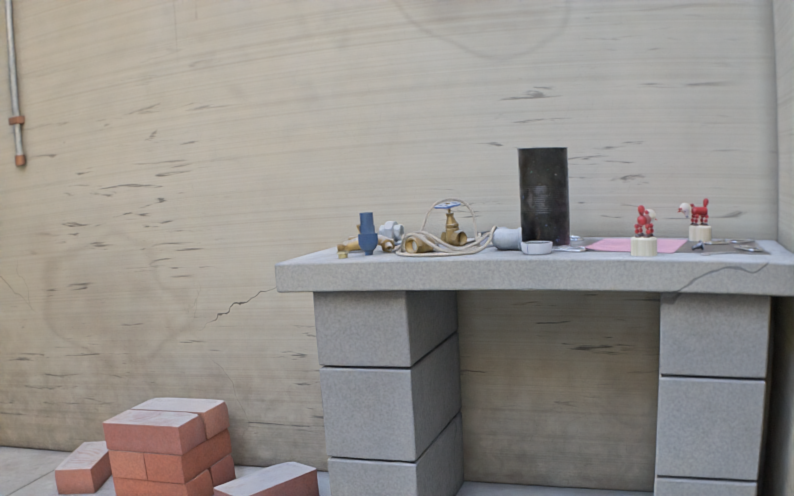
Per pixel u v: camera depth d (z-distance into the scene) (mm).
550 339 1881
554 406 1928
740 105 1572
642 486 1916
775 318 1670
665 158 1664
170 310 2199
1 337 2448
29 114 2157
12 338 2432
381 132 1854
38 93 2125
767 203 1619
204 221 2079
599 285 1386
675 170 1665
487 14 1685
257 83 1911
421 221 1893
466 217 1854
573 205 1765
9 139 2207
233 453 2276
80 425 2441
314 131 1905
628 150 1685
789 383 1458
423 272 1484
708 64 1566
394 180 1882
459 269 1460
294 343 2104
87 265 2247
